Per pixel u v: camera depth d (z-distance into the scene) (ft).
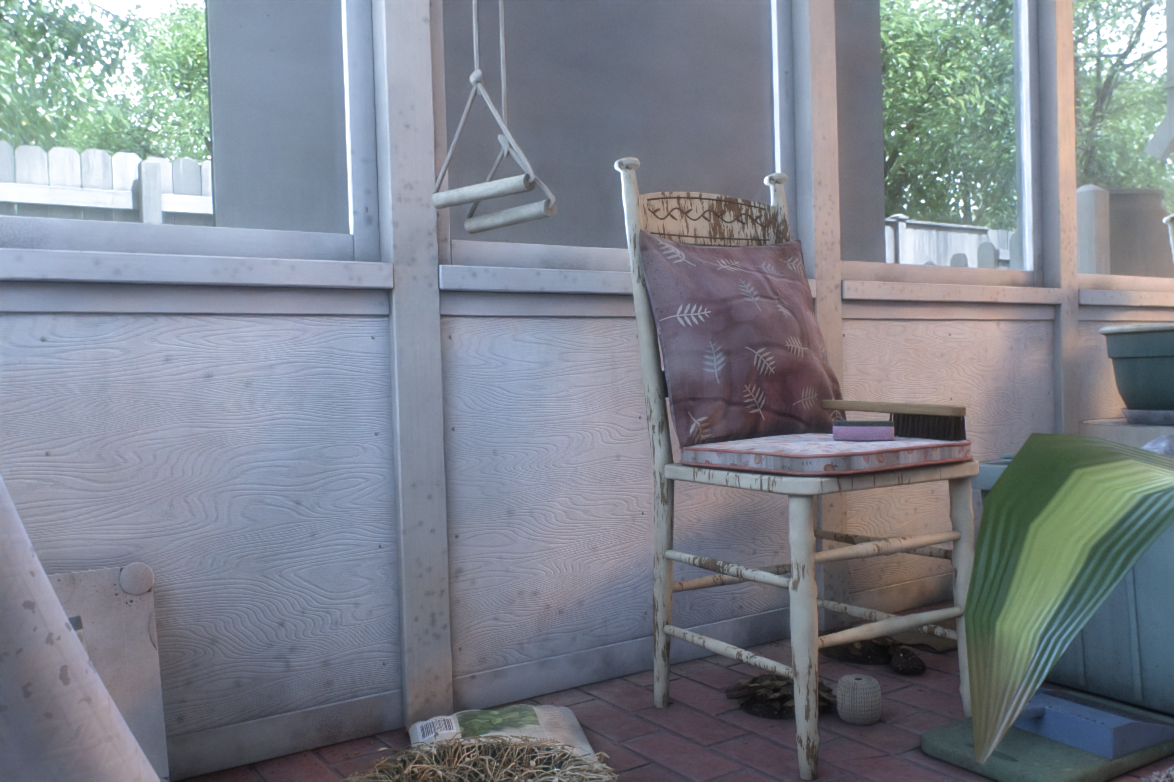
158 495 5.163
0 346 4.775
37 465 4.861
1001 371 9.101
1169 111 11.149
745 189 7.679
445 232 6.150
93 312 4.978
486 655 6.211
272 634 5.486
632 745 5.513
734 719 5.873
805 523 4.951
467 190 5.226
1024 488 0.849
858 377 8.058
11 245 4.876
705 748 5.450
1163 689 5.670
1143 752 4.992
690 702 6.192
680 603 7.056
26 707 0.559
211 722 5.310
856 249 8.362
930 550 5.808
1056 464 0.868
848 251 8.309
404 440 5.822
